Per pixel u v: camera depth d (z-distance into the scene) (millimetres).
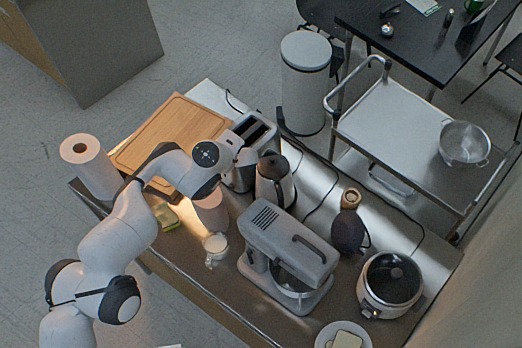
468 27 2337
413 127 1970
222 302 1476
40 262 2350
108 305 906
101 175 1440
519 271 642
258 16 3308
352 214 1524
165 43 3075
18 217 2431
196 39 3131
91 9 2402
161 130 1660
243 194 1650
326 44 2460
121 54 2738
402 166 1875
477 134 1893
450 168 1907
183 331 2313
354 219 1513
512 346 443
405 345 1470
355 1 2419
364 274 1412
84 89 2670
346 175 1744
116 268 934
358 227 1507
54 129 2681
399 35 2361
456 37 2419
